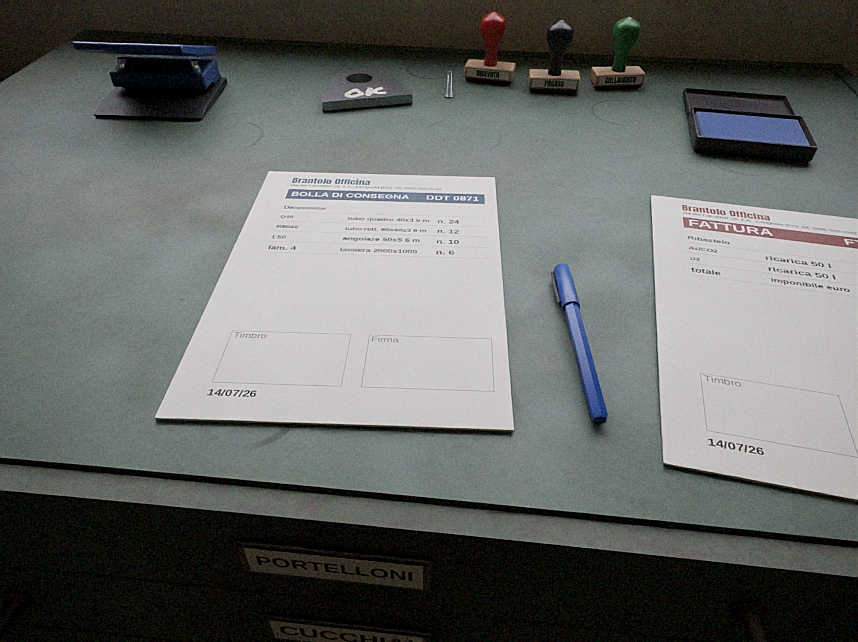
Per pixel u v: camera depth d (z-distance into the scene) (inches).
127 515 13.89
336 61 32.24
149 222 21.16
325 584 14.98
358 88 28.51
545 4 31.96
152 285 18.69
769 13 31.23
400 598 15.02
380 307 17.79
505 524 13.04
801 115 27.84
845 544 12.86
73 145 25.16
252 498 13.44
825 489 13.53
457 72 31.31
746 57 32.64
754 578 12.90
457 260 19.48
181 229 20.87
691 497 13.45
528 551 13.15
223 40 34.09
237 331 17.00
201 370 15.92
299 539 13.82
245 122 26.91
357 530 13.32
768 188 23.18
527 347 16.88
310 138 25.86
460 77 30.84
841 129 26.82
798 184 23.40
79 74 30.40
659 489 13.59
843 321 17.54
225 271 18.95
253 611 16.46
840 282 18.83
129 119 26.97
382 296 18.15
